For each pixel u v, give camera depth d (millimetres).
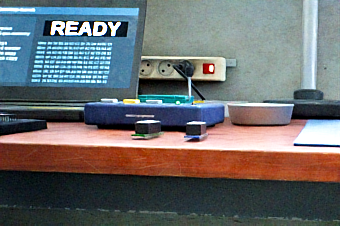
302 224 1099
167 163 393
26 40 909
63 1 929
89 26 913
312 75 943
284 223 1103
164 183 430
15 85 886
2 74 892
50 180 442
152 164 395
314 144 415
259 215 424
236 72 1089
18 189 446
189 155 391
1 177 447
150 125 451
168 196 431
